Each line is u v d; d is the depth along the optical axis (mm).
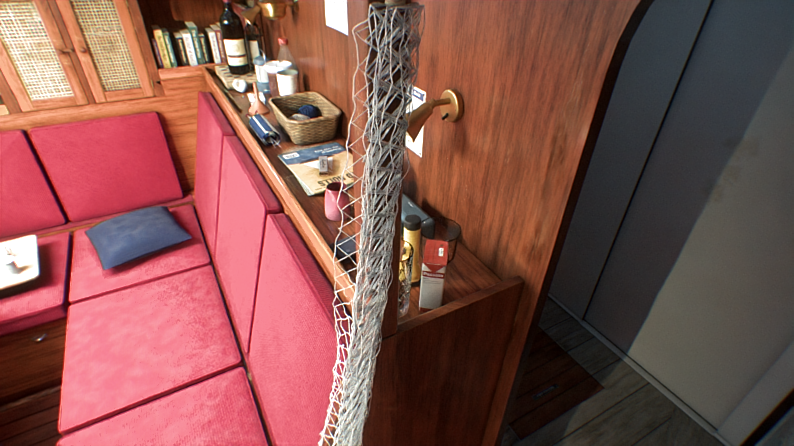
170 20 2182
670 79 1545
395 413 907
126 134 2038
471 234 1012
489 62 806
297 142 1487
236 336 1662
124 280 1788
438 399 971
